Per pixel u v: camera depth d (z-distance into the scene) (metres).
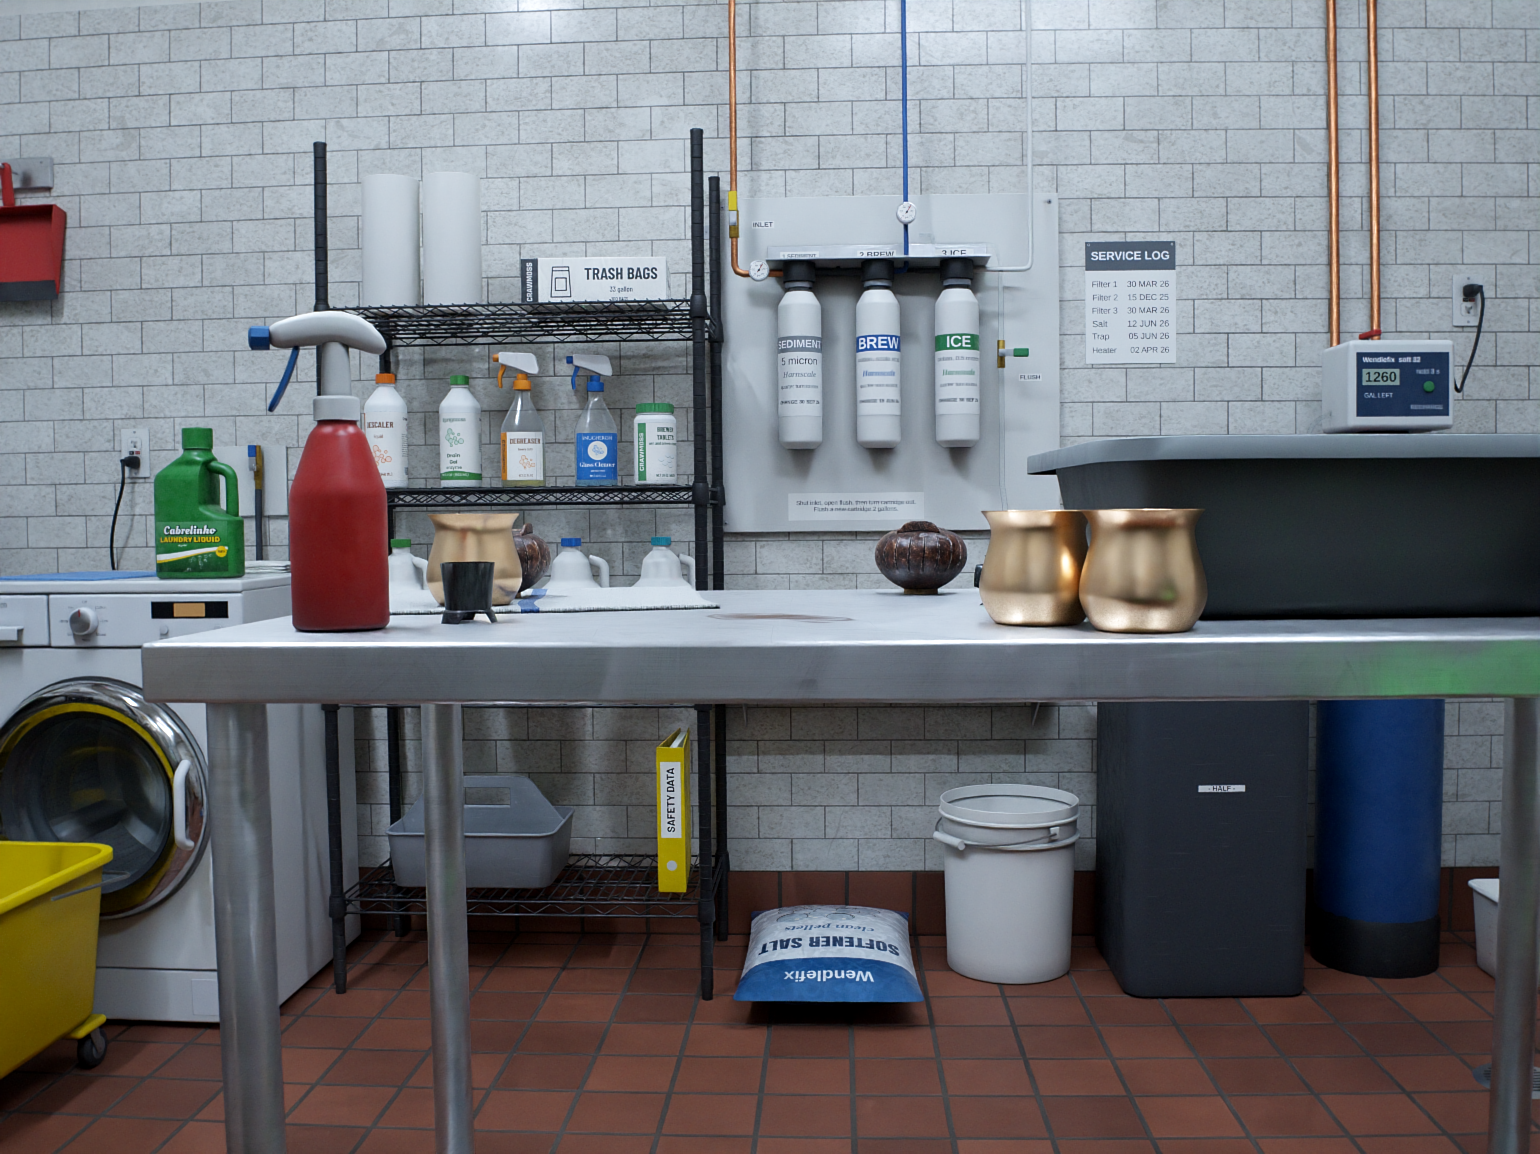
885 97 2.911
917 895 2.989
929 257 2.806
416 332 2.829
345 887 2.891
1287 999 2.551
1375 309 2.847
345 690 0.846
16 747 2.397
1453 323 2.864
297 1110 2.110
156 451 3.034
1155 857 2.559
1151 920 2.565
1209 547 0.928
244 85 2.984
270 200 2.993
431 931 1.364
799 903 3.004
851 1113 2.098
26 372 3.042
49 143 3.014
